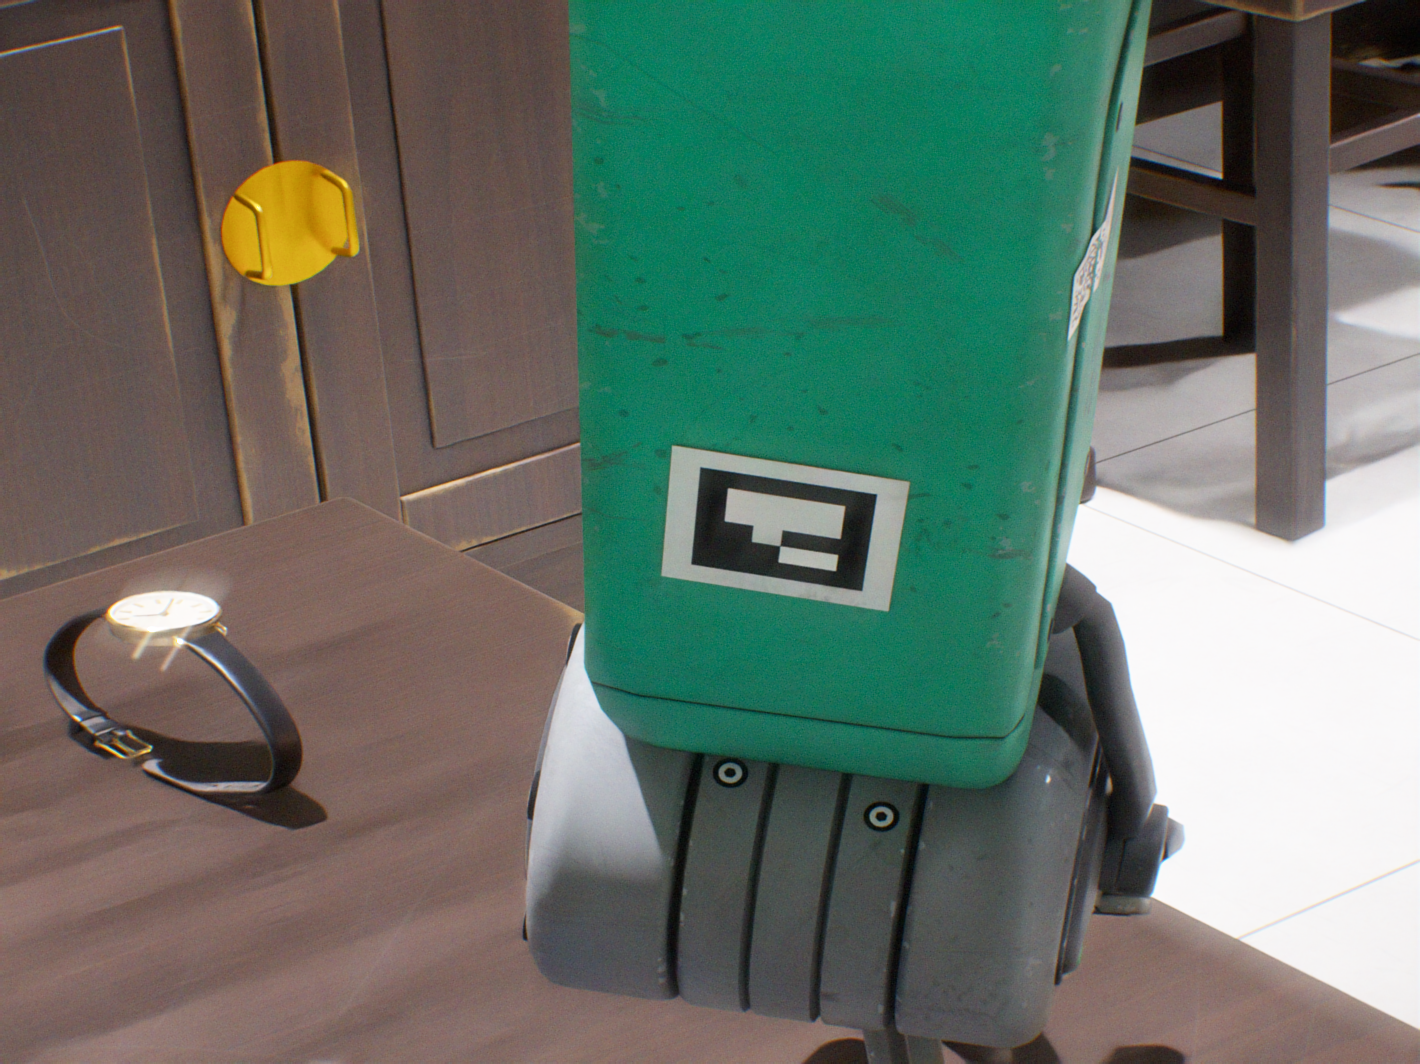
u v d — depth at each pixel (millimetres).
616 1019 842
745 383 447
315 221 2410
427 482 2548
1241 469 2887
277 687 1003
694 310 438
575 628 557
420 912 890
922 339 436
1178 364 3087
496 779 949
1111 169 432
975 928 534
